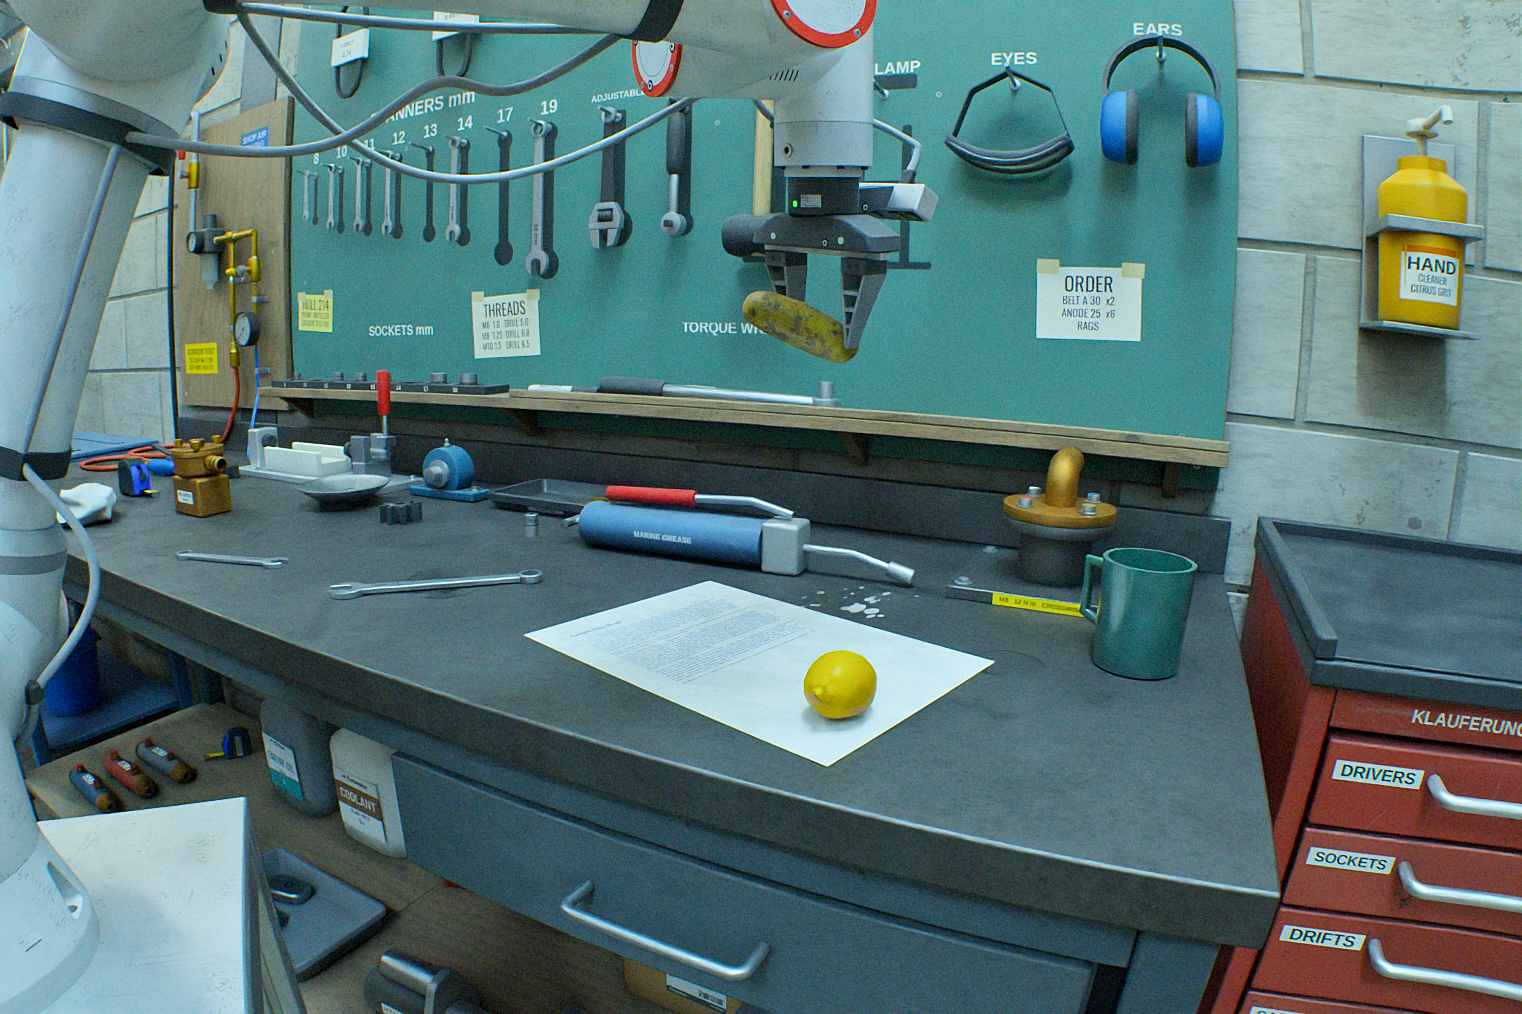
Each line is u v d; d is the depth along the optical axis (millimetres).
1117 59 893
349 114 1495
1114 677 680
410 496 1340
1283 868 592
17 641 398
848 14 469
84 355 436
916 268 1097
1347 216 862
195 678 2227
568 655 713
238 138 1672
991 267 1054
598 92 1248
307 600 823
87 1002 341
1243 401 968
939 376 1113
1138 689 655
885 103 1066
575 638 749
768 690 652
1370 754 543
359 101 1477
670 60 543
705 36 463
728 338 1236
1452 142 778
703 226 1218
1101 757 547
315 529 1113
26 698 396
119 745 1765
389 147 1461
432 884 1424
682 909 591
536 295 1371
